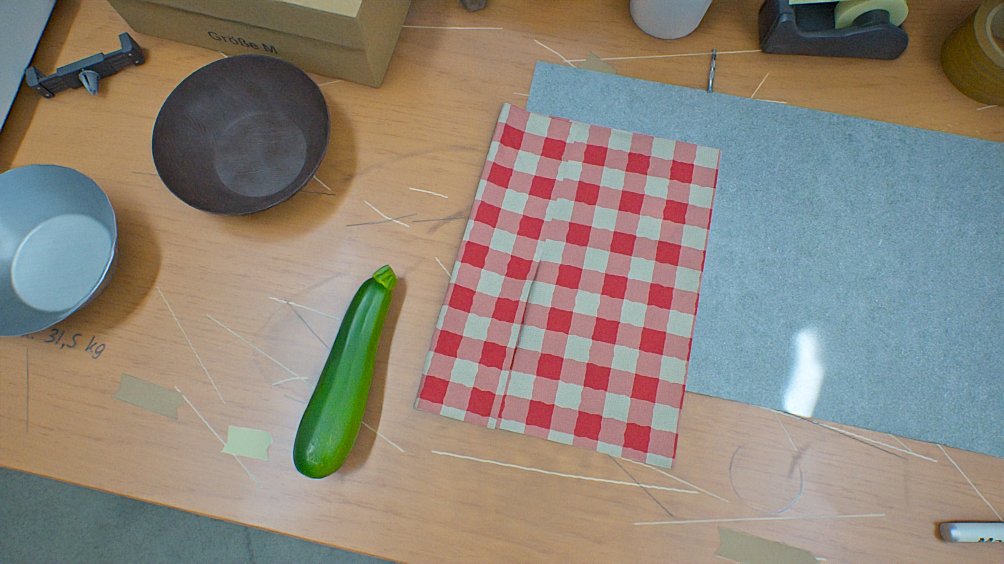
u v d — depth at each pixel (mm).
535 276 598
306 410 528
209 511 546
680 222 611
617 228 611
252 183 631
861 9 617
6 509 1382
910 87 653
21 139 653
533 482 548
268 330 591
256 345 587
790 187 621
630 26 680
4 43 628
